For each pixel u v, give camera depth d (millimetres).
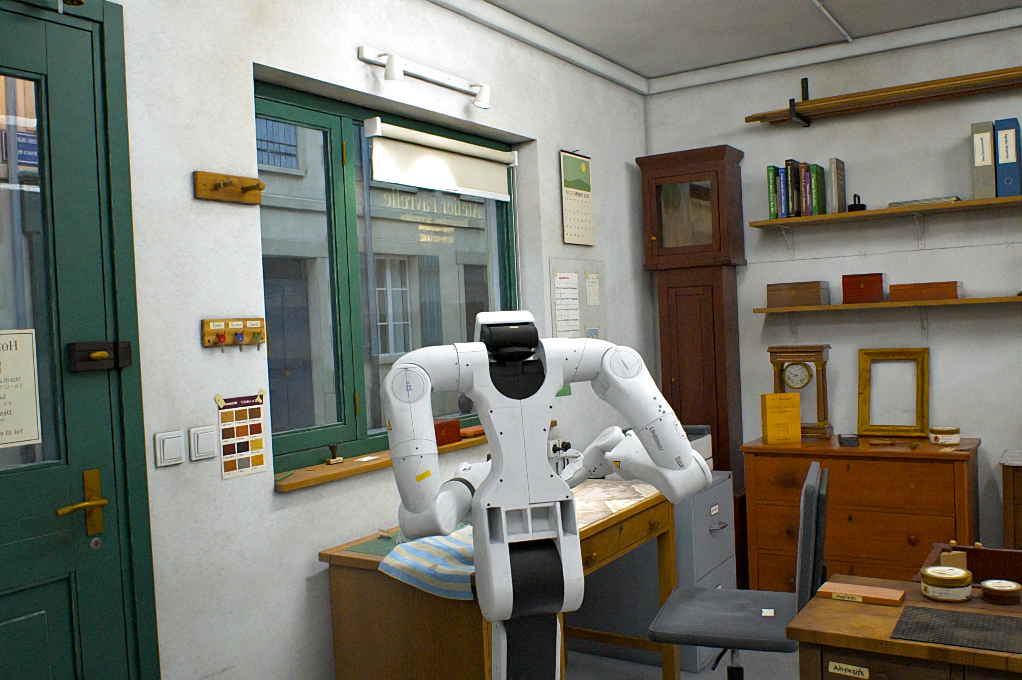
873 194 4007
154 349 2154
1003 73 3502
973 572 2453
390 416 1773
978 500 3770
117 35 2073
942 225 3856
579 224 3937
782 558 3824
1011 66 3677
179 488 2203
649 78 4530
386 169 3037
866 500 3622
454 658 2308
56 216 1954
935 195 3866
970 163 3783
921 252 3909
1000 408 3765
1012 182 3496
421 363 1809
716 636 2569
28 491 1886
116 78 2069
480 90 3203
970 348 3819
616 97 4321
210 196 2282
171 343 2195
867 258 4035
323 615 2603
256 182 2411
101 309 2041
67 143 1979
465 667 2290
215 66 2325
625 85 4360
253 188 2347
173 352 2199
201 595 2248
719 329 4177
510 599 1773
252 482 2397
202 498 2260
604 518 2796
